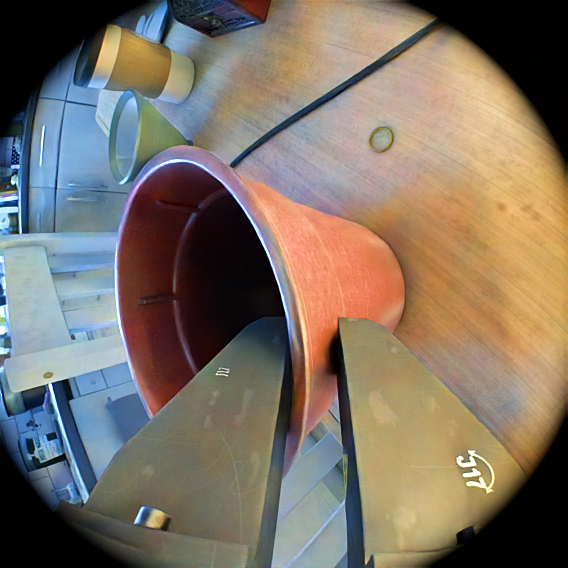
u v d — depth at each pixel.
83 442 0.817
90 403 0.925
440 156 0.178
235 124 0.311
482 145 0.159
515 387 0.162
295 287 0.076
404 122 0.190
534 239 0.147
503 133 0.149
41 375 0.352
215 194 0.157
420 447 0.052
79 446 0.786
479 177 0.164
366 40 0.197
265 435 0.057
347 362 0.076
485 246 0.167
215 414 0.063
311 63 0.234
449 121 0.170
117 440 0.874
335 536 0.358
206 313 0.222
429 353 0.200
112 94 0.587
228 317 0.235
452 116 0.168
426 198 0.188
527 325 0.155
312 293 0.091
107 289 0.551
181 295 0.208
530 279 0.151
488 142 0.156
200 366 0.203
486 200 0.163
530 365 0.155
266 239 0.079
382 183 0.208
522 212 0.150
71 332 0.441
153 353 0.192
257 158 0.294
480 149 0.160
